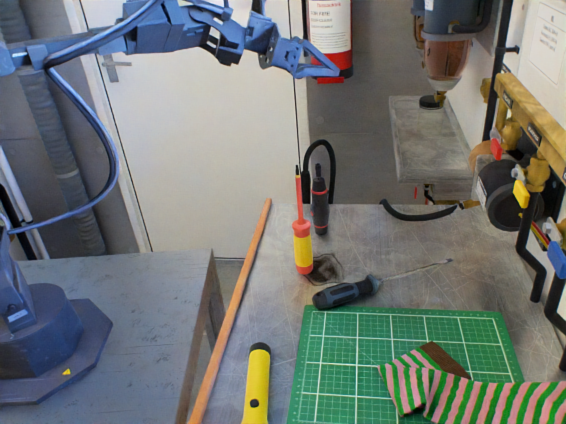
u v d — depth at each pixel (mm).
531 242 773
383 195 1997
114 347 723
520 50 836
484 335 672
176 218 2243
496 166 742
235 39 631
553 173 662
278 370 650
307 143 1909
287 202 2112
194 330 742
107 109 1974
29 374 669
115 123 2007
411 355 648
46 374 676
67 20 1773
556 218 668
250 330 718
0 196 1965
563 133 549
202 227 2251
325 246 887
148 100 1935
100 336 733
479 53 1132
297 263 811
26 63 545
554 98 685
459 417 563
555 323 571
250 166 2038
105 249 2320
